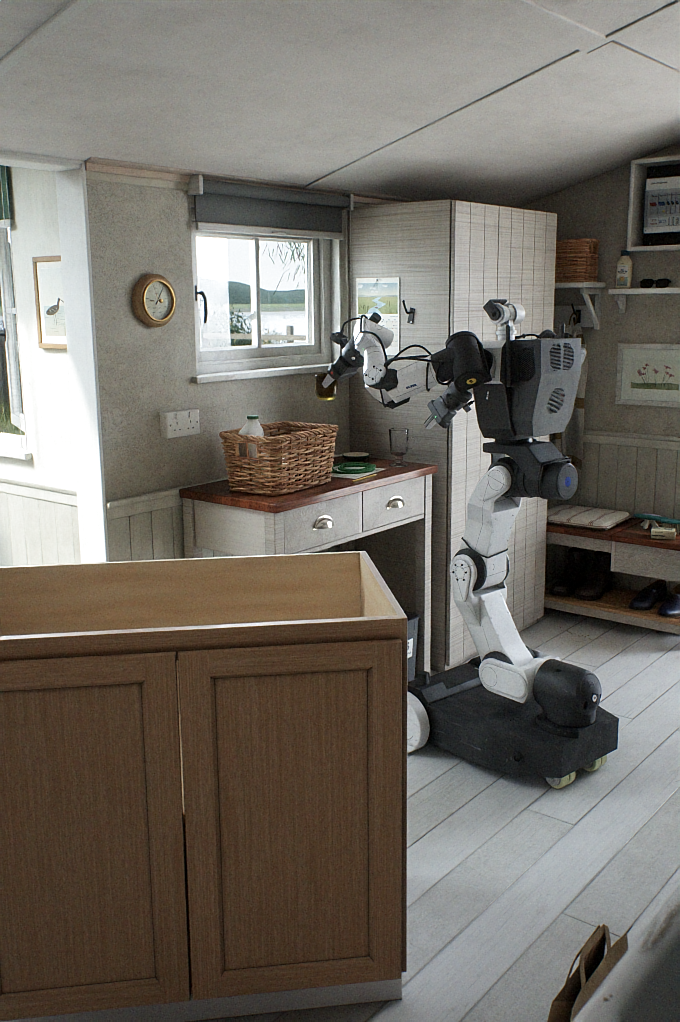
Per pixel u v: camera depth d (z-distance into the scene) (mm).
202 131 2917
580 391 4649
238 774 1929
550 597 4622
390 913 2026
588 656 4181
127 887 1944
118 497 3193
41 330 3341
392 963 2050
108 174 3008
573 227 4651
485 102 3201
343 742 1946
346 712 1935
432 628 4004
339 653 1900
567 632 4483
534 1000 2146
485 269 3845
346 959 2040
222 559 2386
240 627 1883
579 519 4498
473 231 3745
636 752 3300
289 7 2290
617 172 4481
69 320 3082
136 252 3135
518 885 2561
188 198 3278
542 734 3047
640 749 3322
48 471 3468
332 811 1972
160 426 3295
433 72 2872
